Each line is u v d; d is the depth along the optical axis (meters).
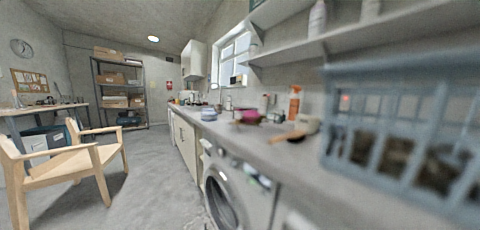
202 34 1.991
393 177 0.167
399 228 0.113
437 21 0.267
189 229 0.729
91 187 0.975
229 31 1.304
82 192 0.911
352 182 0.190
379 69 0.148
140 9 1.484
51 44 1.653
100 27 1.867
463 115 0.291
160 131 2.815
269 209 0.325
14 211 0.530
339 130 0.473
